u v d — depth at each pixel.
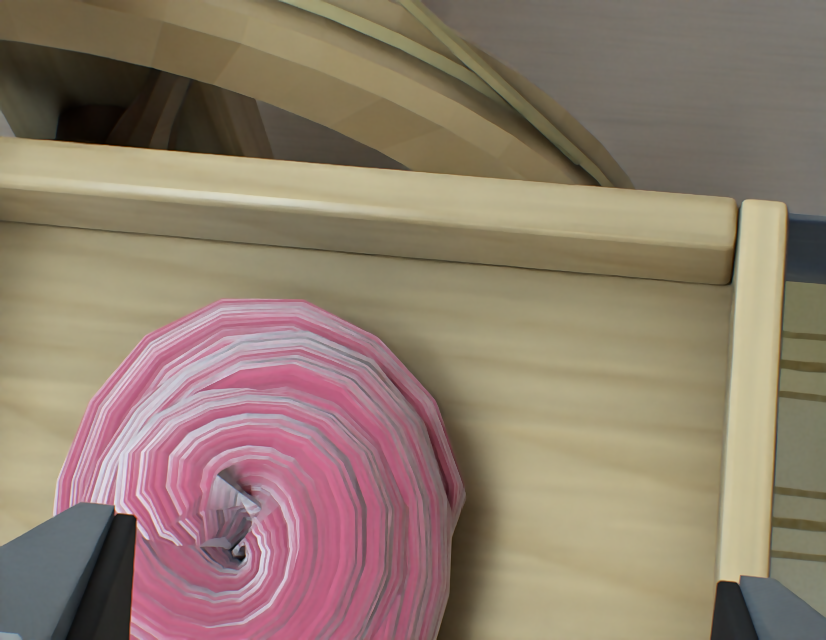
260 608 0.380
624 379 0.430
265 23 0.585
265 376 0.397
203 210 0.433
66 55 0.735
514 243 0.427
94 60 0.735
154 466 0.383
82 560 0.168
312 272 0.444
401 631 0.388
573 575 0.418
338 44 0.593
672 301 0.434
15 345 0.445
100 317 0.445
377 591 0.384
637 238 0.419
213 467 0.382
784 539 1.106
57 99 0.767
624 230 0.419
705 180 1.073
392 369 0.411
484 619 0.417
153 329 0.443
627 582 0.417
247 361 0.400
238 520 0.391
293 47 0.590
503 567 0.420
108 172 0.433
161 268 0.447
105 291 0.447
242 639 0.380
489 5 0.945
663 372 0.430
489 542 0.422
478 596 0.419
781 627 0.171
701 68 0.971
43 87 0.760
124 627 0.180
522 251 0.430
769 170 1.053
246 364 0.400
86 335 0.444
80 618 0.161
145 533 0.386
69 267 0.449
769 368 0.407
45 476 0.435
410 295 0.440
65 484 0.407
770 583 0.182
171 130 0.665
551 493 0.424
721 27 0.936
